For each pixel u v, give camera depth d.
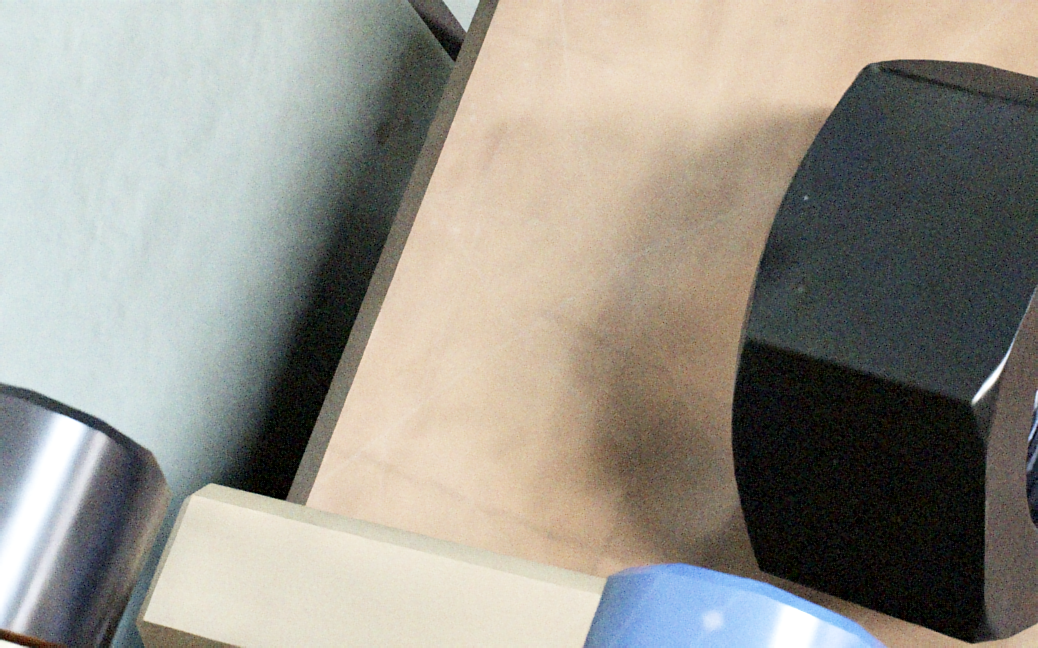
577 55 0.197
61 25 0.205
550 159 0.194
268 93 0.231
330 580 0.122
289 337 0.241
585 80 0.195
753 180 0.187
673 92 0.192
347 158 0.244
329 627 0.121
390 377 0.191
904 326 0.146
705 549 0.178
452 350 0.190
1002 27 0.186
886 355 0.146
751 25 0.193
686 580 0.082
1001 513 0.149
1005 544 0.151
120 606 0.084
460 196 0.195
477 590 0.119
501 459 0.185
